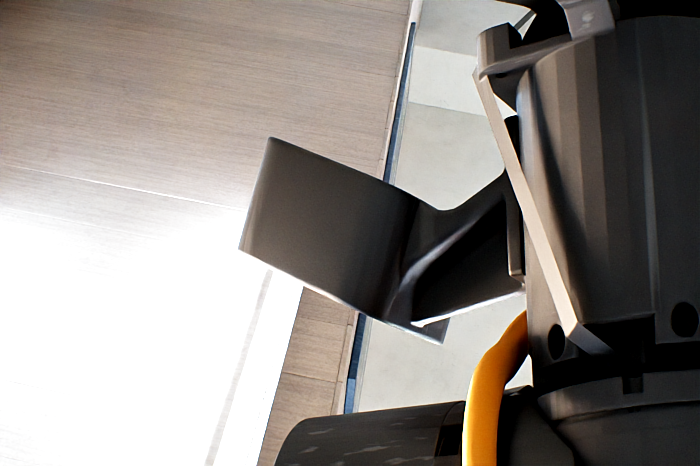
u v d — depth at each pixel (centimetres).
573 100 25.8
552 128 26.1
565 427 24.9
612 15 25.4
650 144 24.8
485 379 25.4
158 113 337.7
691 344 24.2
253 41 395.3
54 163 303.8
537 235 25.7
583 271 25.0
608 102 25.3
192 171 310.1
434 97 561.8
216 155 319.9
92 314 248.8
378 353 384.1
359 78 379.9
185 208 293.0
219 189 303.6
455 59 555.0
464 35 655.3
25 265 261.2
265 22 412.3
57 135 317.8
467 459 24.3
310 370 242.6
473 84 557.7
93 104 337.3
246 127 337.4
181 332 247.8
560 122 25.9
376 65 391.3
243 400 217.8
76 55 366.3
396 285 29.0
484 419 24.7
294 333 253.2
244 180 309.6
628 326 25.2
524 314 28.6
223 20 408.7
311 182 29.6
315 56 391.0
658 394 23.8
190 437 219.7
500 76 27.5
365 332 279.0
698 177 24.6
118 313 250.5
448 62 555.8
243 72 371.5
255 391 222.6
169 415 224.2
